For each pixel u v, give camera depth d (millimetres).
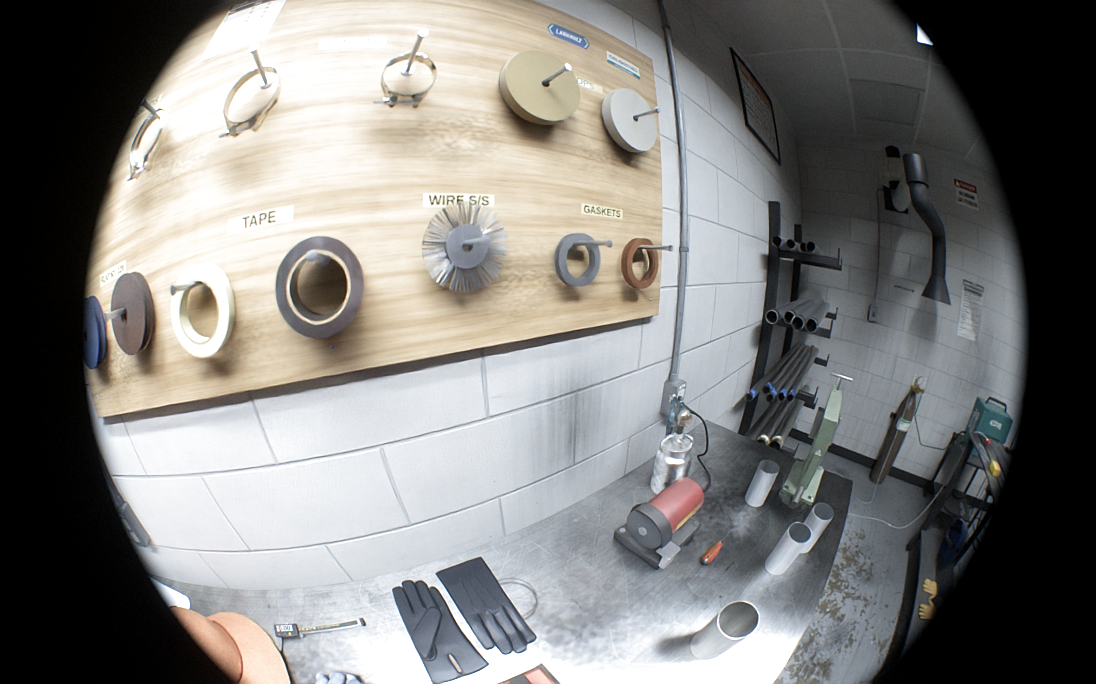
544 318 533
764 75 1035
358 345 360
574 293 559
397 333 391
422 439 465
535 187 465
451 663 257
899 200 837
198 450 198
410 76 294
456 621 359
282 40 136
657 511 506
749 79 969
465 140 378
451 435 497
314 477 351
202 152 129
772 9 468
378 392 408
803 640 469
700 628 320
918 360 1057
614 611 397
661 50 583
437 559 525
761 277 1250
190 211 147
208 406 220
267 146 206
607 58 471
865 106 731
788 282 1689
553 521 650
